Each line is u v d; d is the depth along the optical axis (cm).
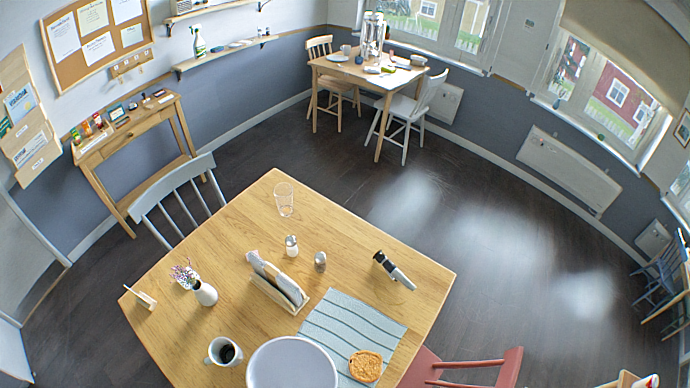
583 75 142.0
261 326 62.5
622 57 94.5
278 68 238.5
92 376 80.3
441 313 139.3
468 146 252.1
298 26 224.7
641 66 83.3
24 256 79.8
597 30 98.9
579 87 151.3
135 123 117.9
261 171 208.2
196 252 75.0
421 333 64.0
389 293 71.9
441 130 261.0
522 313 137.3
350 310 67.8
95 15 73.0
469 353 121.9
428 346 125.7
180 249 74.9
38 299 93.0
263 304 66.8
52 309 96.5
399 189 205.5
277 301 66.8
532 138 193.4
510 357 51.4
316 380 52.7
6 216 61.5
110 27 87.6
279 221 86.2
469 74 205.6
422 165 228.4
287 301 61.7
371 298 70.6
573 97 160.9
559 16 118.0
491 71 190.4
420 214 189.7
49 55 58.9
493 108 211.1
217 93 195.6
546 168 199.3
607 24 88.4
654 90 82.8
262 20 187.1
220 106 205.9
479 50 196.1
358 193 199.2
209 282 68.9
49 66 63.4
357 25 239.3
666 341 84.1
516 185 223.6
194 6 122.0
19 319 69.6
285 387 51.7
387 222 182.6
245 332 60.7
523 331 128.6
